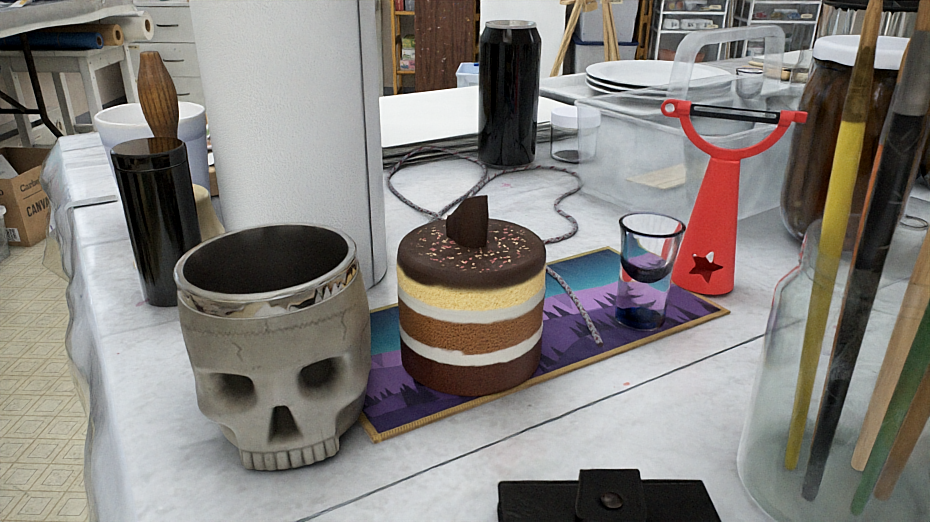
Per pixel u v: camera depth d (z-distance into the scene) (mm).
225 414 319
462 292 352
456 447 348
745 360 421
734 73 1295
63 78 2956
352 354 328
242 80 412
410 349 389
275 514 307
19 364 1677
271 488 321
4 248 2289
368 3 433
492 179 727
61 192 747
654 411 375
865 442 320
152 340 437
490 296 355
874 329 454
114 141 543
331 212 455
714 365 416
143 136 539
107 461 361
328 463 337
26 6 2157
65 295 1996
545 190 697
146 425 362
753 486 325
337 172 447
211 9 400
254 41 400
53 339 1781
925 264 283
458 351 369
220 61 412
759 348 433
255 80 410
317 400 321
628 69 1158
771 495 320
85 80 2626
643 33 4058
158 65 483
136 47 3618
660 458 342
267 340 301
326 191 448
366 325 346
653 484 302
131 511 314
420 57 3795
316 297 307
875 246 248
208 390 319
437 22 3741
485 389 380
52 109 3199
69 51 2559
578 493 290
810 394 308
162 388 391
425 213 638
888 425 275
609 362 418
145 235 452
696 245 488
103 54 2729
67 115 3005
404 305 381
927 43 216
